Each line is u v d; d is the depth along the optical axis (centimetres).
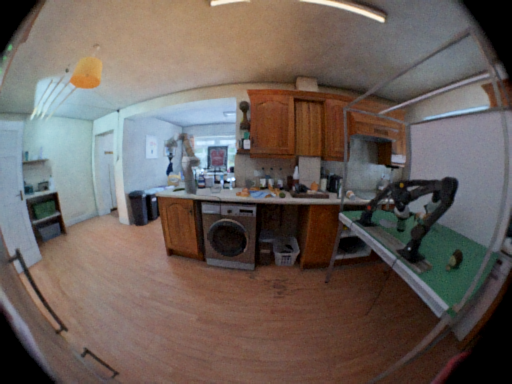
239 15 74.4
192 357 58.5
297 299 121.6
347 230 169.4
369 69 116.3
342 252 169.7
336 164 199.2
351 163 195.8
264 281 151.6
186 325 87.1
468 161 37.8
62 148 171.2
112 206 334.7
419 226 42.3
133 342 54.3
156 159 361.1
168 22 69.8
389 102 171.0
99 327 50.5
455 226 48.7
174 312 98.2
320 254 158.9
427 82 82.3
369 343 53.2
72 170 205.2
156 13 56.0
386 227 85.8
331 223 152.7
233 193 181.6
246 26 87.7
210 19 76.3
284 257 174.5
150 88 182.1
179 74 160.1
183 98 213.1
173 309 101.4
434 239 52.1
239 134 211.2
